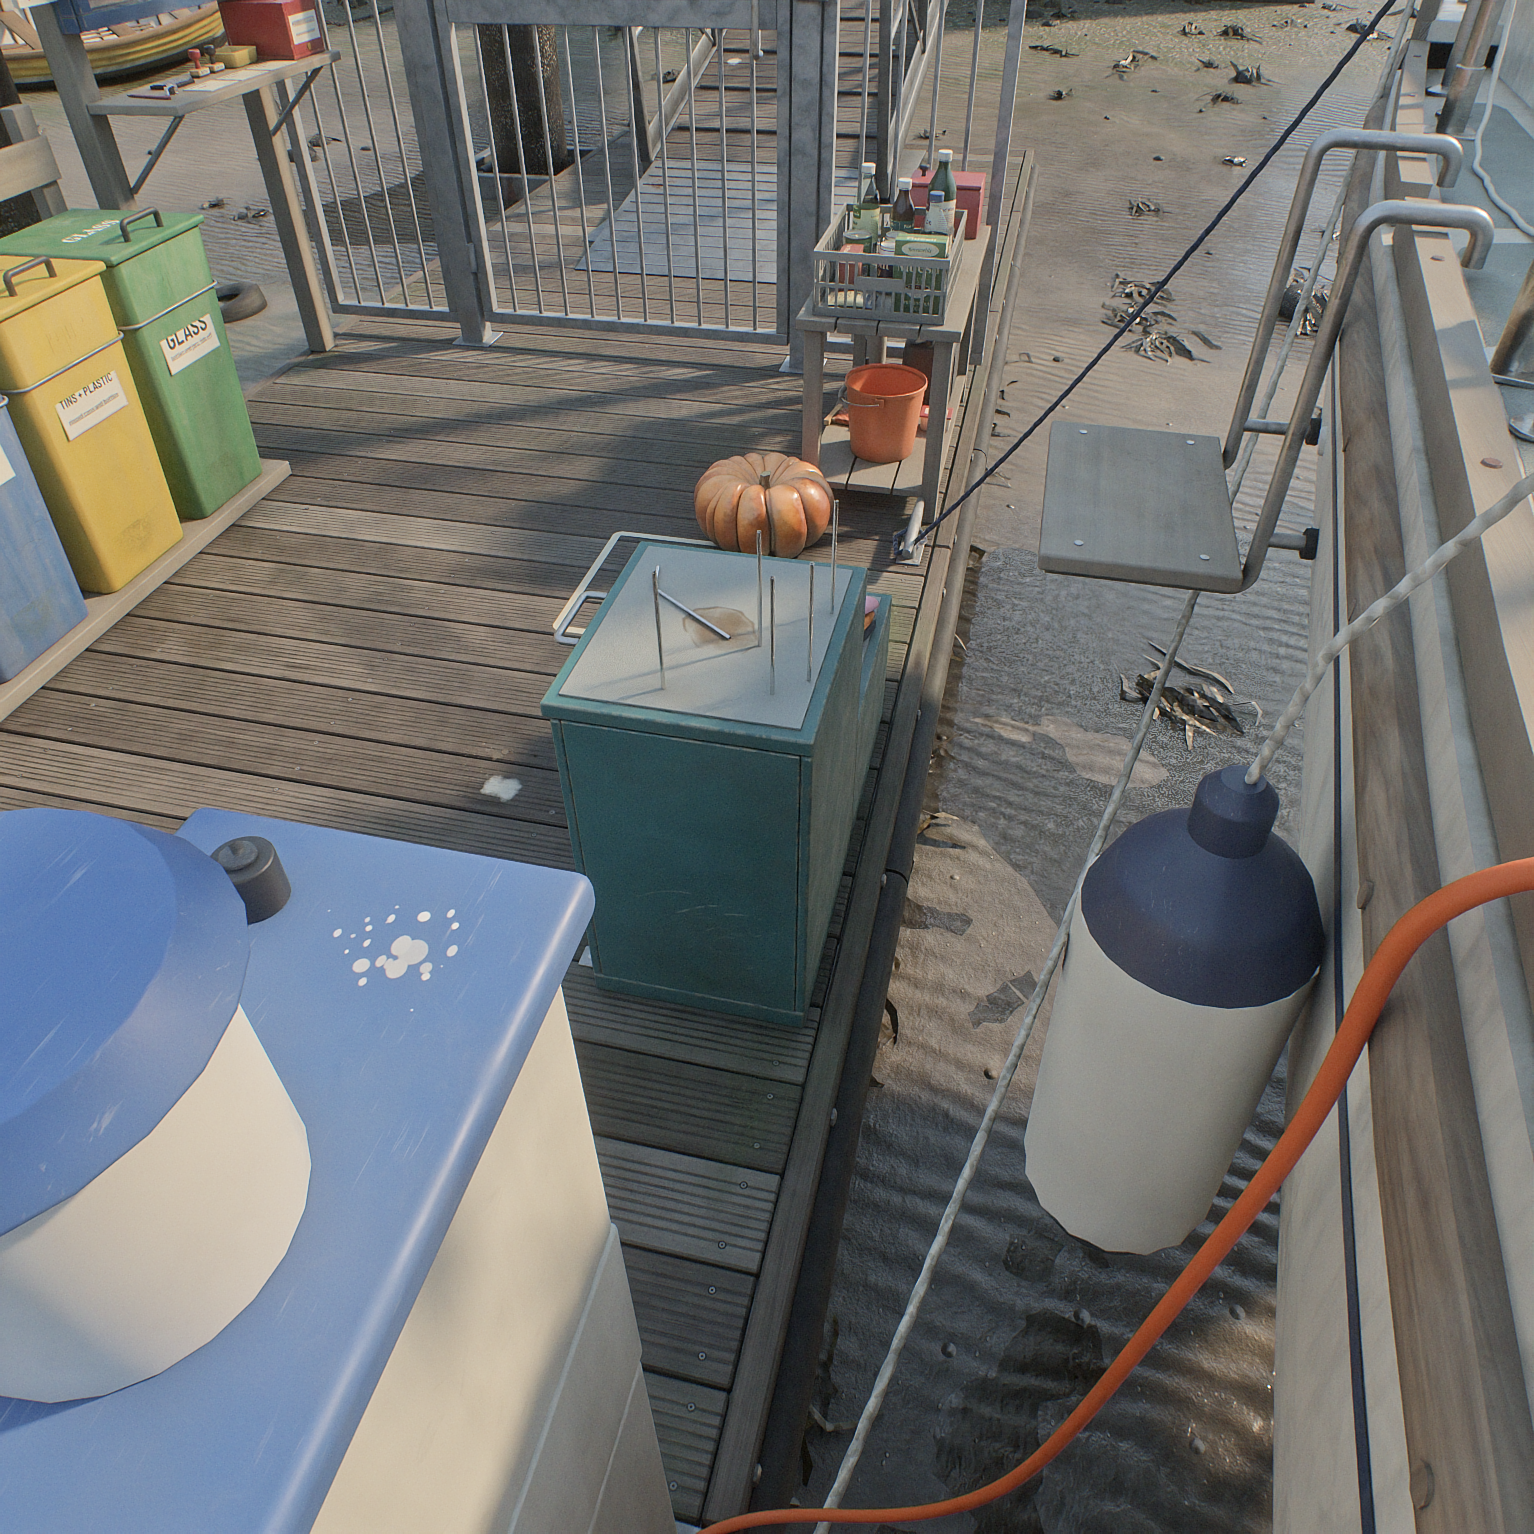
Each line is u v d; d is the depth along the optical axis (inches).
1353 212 48.13
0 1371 11.96
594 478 124.29
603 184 218.79
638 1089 65.93
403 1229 14.19
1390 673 22.52
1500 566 20.21
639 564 65.57
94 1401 12.61
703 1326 55.67
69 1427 12.40
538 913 18.19
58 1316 11.42
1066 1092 29.70
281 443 131.90
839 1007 70.33
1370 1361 16.86
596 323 150.12
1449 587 22.67
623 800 59.22
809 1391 56.43
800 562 65.91
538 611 104.26
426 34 130.34
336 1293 13.56
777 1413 54.81
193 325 107.83
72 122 109.59
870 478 116.33
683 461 127.26
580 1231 23.45
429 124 137.13
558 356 151.36
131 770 87.76
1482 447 23.94
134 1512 11.77
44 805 84.72
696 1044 68.28
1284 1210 26.50
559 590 106.99
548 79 226.32
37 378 91.17
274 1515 11.79
